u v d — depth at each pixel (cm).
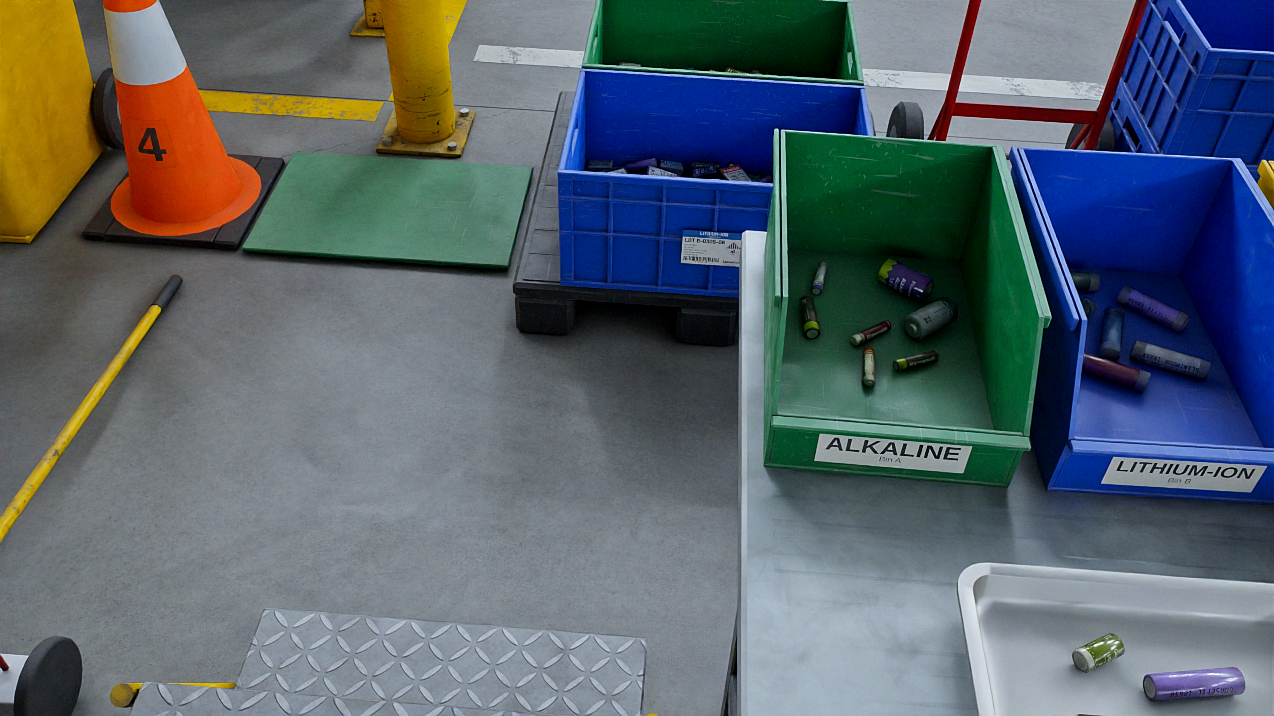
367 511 198.2
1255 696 76.5
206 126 251.0
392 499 200.4
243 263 249.0
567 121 271.3
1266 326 94.5
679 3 264.4
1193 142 235.1
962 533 86.7
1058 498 89.6
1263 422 94.1
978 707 72.3
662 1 264.3
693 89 234.1
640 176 204.4
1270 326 93.9
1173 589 79.8
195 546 191.4
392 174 273.3
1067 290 86.9
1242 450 85.5
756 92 233.6
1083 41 341.7
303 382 221.7
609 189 206.4
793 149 104.4
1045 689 76.4
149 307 237.0
